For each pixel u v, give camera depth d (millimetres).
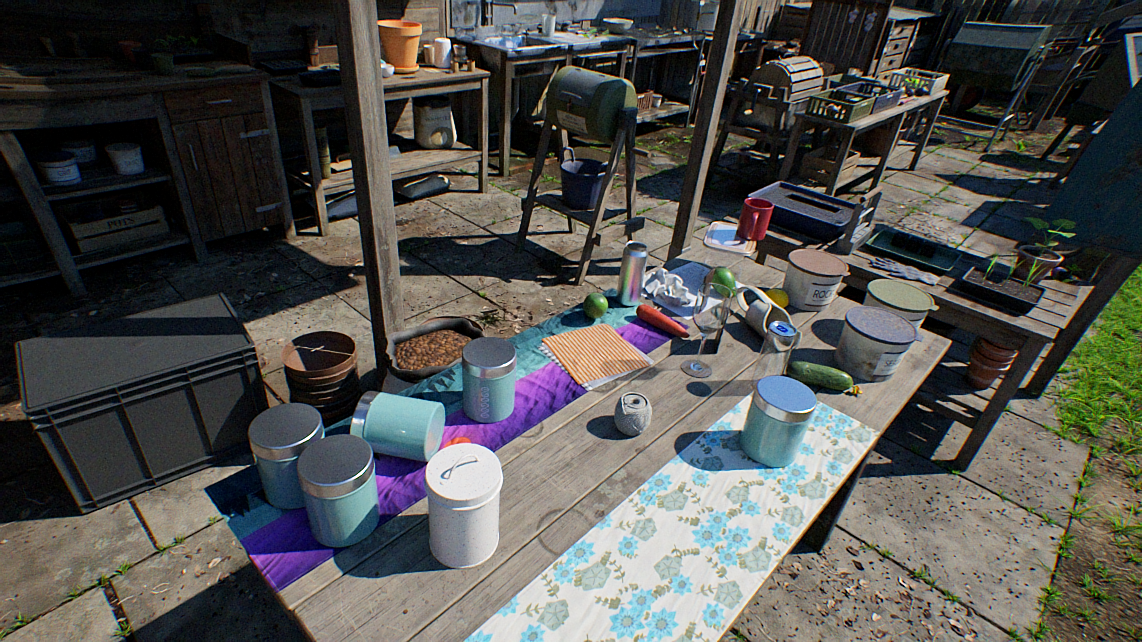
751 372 1422
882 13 6261
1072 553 2046
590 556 971
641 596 921
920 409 2624
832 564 1936
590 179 3260
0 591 1694
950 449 2427
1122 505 2256
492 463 913
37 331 2656
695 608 911
